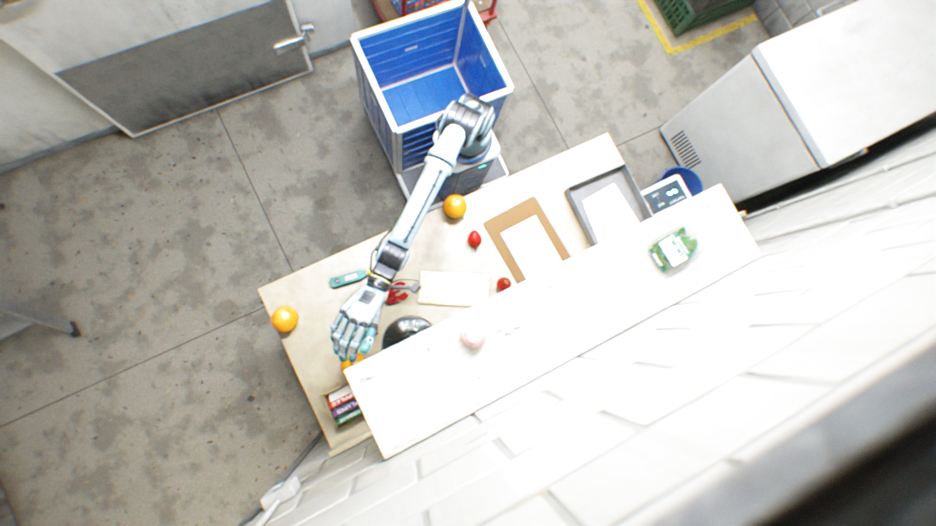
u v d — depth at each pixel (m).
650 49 2.961
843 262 0.879
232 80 2.414
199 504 2.253
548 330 1.185
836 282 0.786
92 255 2.376
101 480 2.221
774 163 2.229
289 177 2.559
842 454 0.163
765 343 0.675
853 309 0.643
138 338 2.340
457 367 1.144
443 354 1.145
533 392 1.050
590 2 2.964
